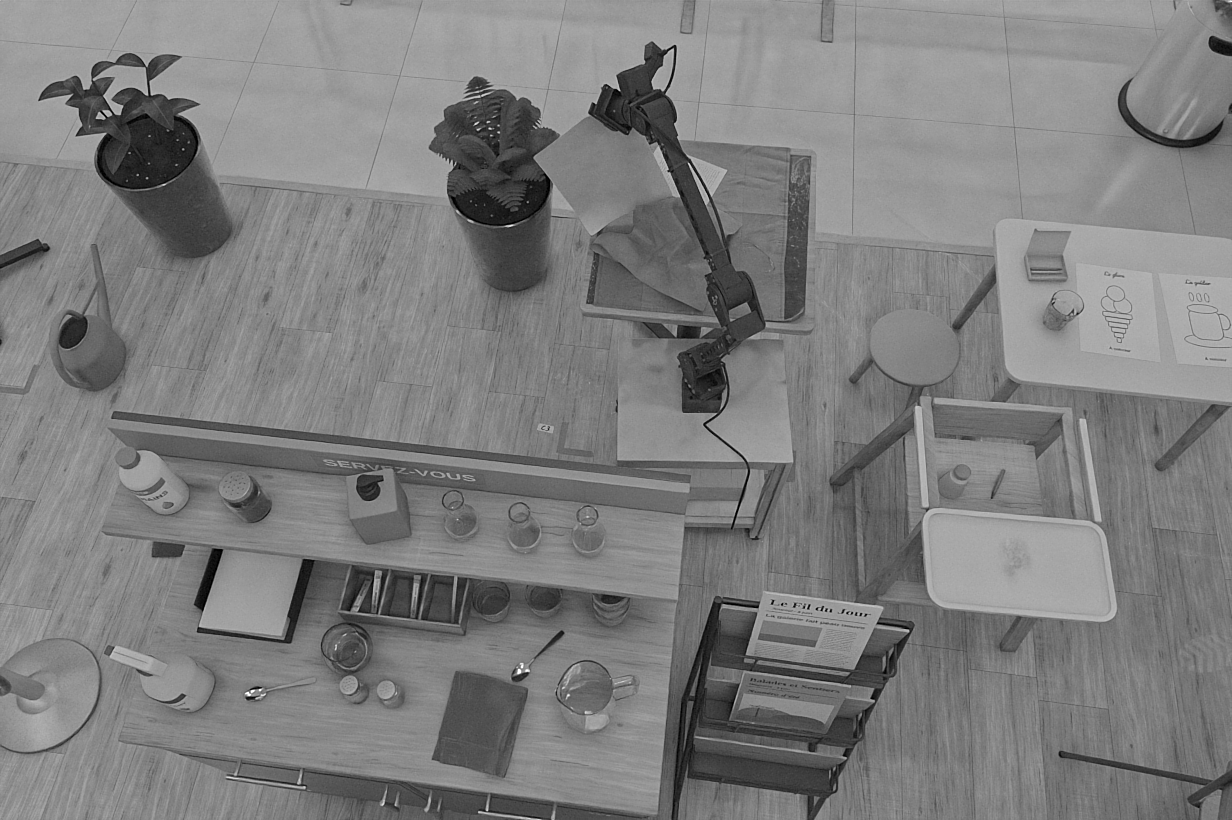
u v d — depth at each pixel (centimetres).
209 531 167.8
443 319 334.4
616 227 259.7
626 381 254.4
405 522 162.0
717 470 278.7
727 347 212.9
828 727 208.7
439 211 356.6
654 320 247.3
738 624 189.0
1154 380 260.3
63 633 285.2
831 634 181.4
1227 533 294.0
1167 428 310.7
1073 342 266.2
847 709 207.9
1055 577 213.8
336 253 348.2
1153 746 265.9
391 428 314.9
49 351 330.6
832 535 295.4
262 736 182.7
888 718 270.4
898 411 315.0
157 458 160.3
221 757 195.6
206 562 198.8
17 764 268.4
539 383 321.9
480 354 327.6
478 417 316.2
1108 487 301.6
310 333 332.5
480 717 183.0
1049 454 307.1
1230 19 320.3
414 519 168.2
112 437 315.0
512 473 161.6
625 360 257.4
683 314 246.5
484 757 179.8
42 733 270.0
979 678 275.1
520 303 337.1
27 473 309.5
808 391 318.9
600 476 160.8
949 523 220.0
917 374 288.7
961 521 220.2
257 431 165.8
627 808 175.8
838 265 342.4
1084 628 281.3
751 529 289.0
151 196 312.0
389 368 325.5
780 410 249.7
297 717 184.2
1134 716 269.7
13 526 301.1
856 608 173.2
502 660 188.4
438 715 183.9
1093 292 273.7
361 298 339.0
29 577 293.4
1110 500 299.6
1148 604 284.3
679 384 253.7
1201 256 278.9
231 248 349.8
